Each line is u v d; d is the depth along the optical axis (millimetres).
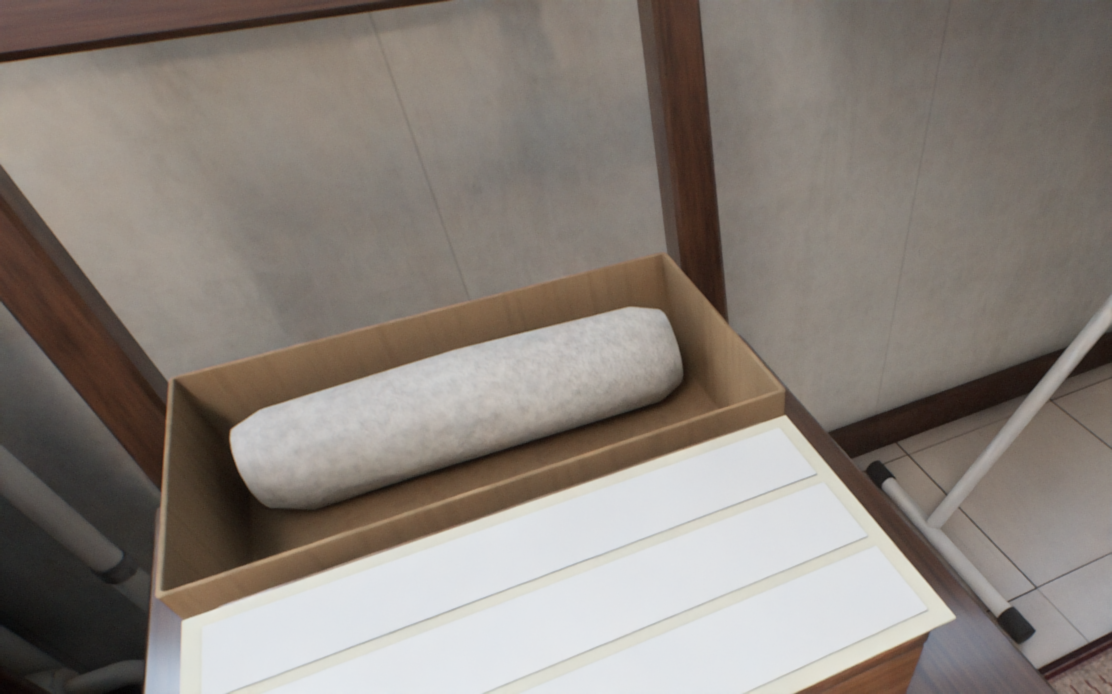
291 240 565
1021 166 853
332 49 494
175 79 469
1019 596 921
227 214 534
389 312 639
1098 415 1150
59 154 470
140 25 303
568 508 298
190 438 367
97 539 571
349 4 328
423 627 261
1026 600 915
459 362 393
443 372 390
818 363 935
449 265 633
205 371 381
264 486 366
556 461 433
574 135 604
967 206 859
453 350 403
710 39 599
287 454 362
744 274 783
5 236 320
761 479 307
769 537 285
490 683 244
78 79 449
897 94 713
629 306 470
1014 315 1051
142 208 509
